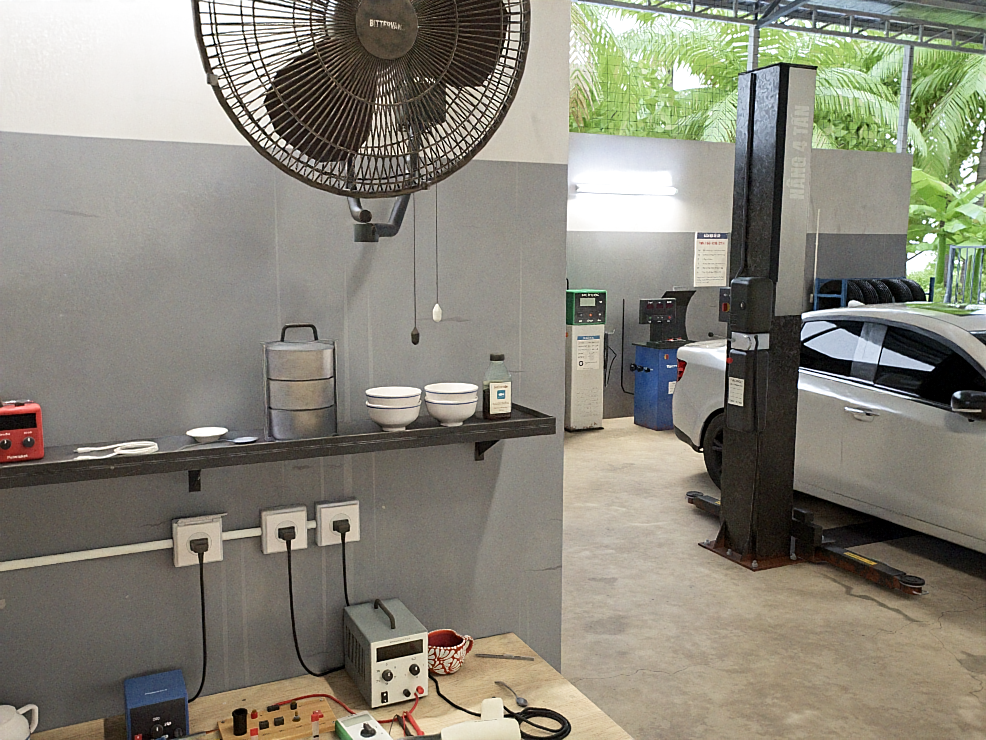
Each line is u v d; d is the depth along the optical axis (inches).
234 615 76.34
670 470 288.66
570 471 286.66
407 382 80.44
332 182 75.20
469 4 63.68
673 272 381.42
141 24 67.55
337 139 63.25
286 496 76.95
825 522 234.56
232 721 70.74
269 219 73.34
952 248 527.20
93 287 68.36
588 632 166.12
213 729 70.48
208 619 75.42
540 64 82.13
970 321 207.20
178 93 69.22
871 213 426.55
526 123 82.28
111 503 70.91
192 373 72.27
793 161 192.16
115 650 72.52
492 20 64.95
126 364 70.06
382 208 77.36
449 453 83.18
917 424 199.68
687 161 377.14
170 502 72.84
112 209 68.25
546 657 90.88
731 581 192.22
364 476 79.81
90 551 70.11
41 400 67.84
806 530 202.34
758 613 175.50
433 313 78.10
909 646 161.91
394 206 71.35
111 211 68.23
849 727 134.37
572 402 346.99
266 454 67.01
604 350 357.96
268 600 77.46
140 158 68.64
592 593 184.89
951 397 188.93
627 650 158.83
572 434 344.45
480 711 73.08
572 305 340.96
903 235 437.53
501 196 82.12
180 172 69.98
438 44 64.32
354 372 78.16
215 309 72.41
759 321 190.14
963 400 184.79
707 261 387.82
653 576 194.75
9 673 69.40
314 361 68.88
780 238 193.40
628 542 217.23
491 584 86.97
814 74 191.51
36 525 68.82
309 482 77.67
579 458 304.66
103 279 68.59
